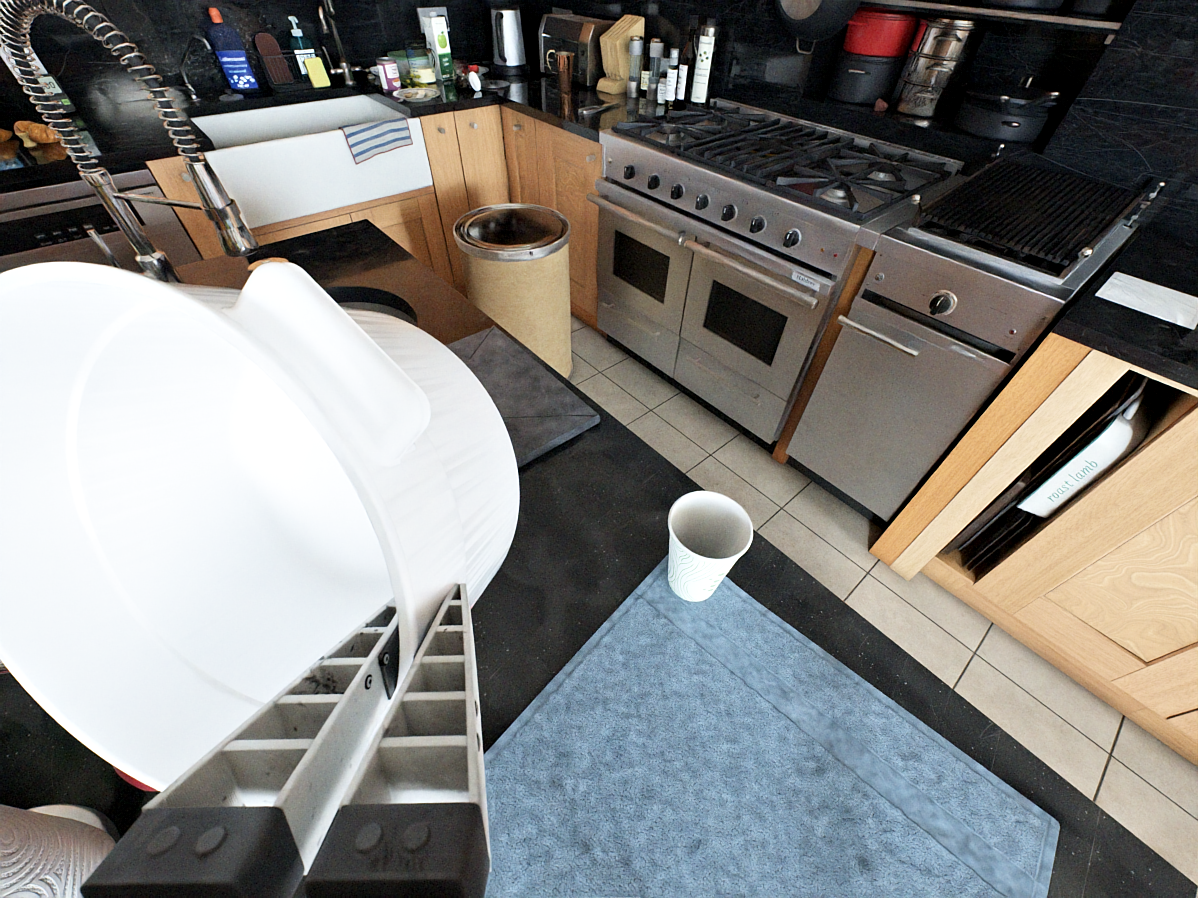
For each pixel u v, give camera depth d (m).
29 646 0.179
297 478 0.256
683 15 1.914
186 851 0.083
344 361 0.125
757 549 0.570
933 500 1.356
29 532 0.184
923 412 1.322
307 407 0.117
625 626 0.499
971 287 1.088
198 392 0.226
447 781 0.105
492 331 0.830
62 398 0.180
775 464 1.877
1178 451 0.923
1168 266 1.108
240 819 0.088
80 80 1.708
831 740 0.434
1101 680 1.299
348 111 2.115
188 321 0.186
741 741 0.431
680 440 1.951
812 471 1.802
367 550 0.259
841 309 1.403
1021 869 0.377
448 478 0.162
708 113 1.821
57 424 0.184
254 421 0.253
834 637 0.501
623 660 0.476
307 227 1.879
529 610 0.512
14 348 0.154
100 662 0.192
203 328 0.196
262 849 0.085
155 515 0.222
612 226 1.884
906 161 1.533
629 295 2.000
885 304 1.313
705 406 2.071
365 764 0.098
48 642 0.183
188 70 1.862
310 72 1.974
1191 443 0.904
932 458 1.364
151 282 0.118
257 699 0.207
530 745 0.425
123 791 0.398
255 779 0.105
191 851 0.083
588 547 0.566
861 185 1.316
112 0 1.657
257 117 1.933
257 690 0.211
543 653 0.482
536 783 0.406
